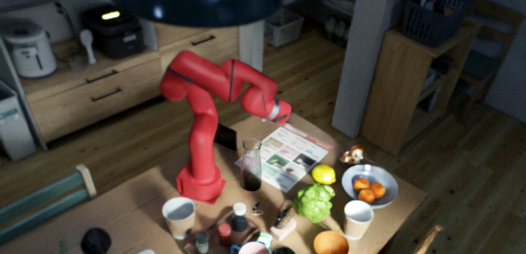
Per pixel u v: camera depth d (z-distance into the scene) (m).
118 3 0.727
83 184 1.465
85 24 2.588
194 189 1.481
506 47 3.232
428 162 2.958
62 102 2.438
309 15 4.383
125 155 2.609
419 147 3.067
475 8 3.256
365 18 2.488
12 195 2.280
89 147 2.617
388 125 2.848
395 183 1.624
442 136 3.203
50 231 1.343
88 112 2.604
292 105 3.229
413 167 2.898
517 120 3.509
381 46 2.581
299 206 1.468
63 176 2.423
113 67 2.574
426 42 2.435
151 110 2.957
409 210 1.623
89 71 2.504
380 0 2.370
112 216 1.417
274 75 3.500
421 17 2.448
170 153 2.675
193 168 1.447
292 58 3.741
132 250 1.334
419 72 2.503
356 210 1.493
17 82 2.209
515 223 2.644
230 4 0.721
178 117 2.942
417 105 3.302
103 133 2.724
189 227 1.360
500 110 3.578
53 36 2.628
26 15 2.451
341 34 3.961
